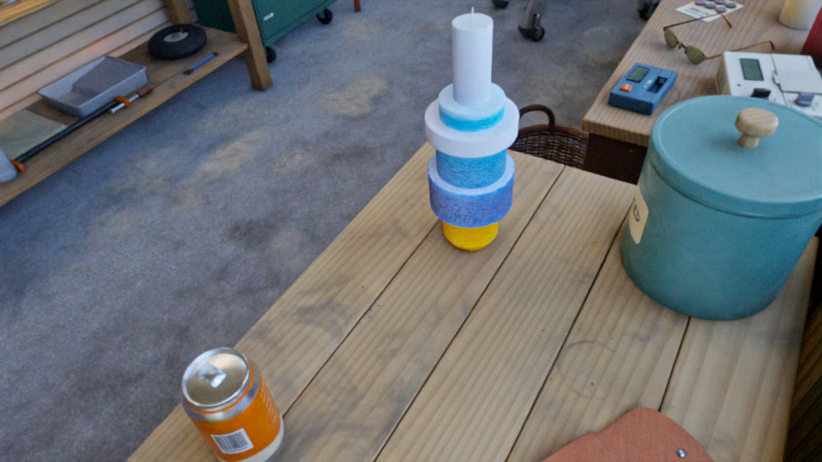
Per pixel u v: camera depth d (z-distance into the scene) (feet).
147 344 5.546
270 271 6.108
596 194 2.495
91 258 6.484
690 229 1.780
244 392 1.498
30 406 5.154
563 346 1.961
